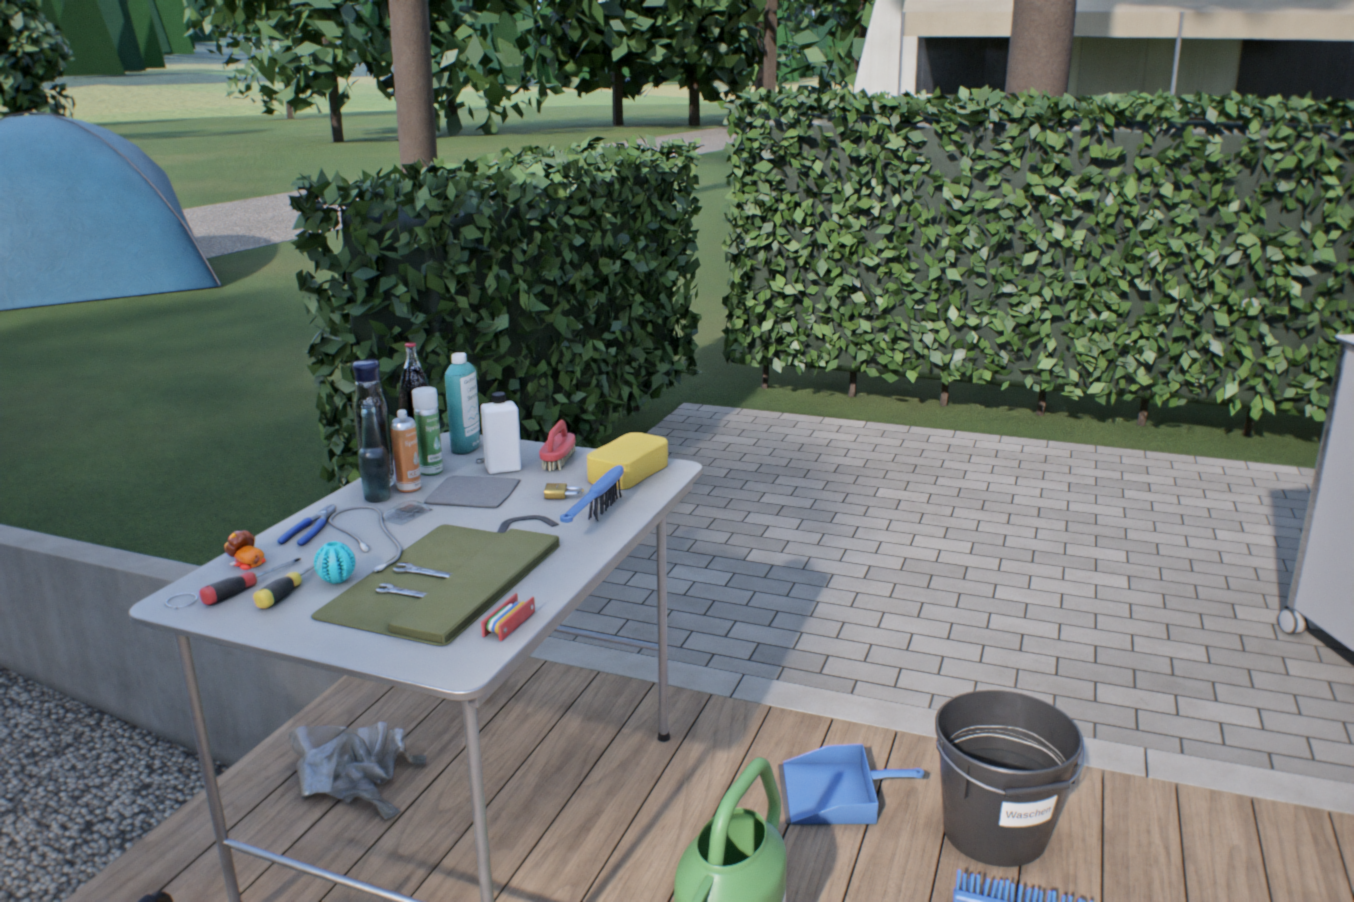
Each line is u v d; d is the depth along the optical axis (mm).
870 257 4759
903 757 2458
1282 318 4266
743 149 4911
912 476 4186
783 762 2439
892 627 3044
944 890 2046
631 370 4376
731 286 5024
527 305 3371
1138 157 4211
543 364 3526
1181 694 2684
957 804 2105
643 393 4532
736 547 3574
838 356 5014
